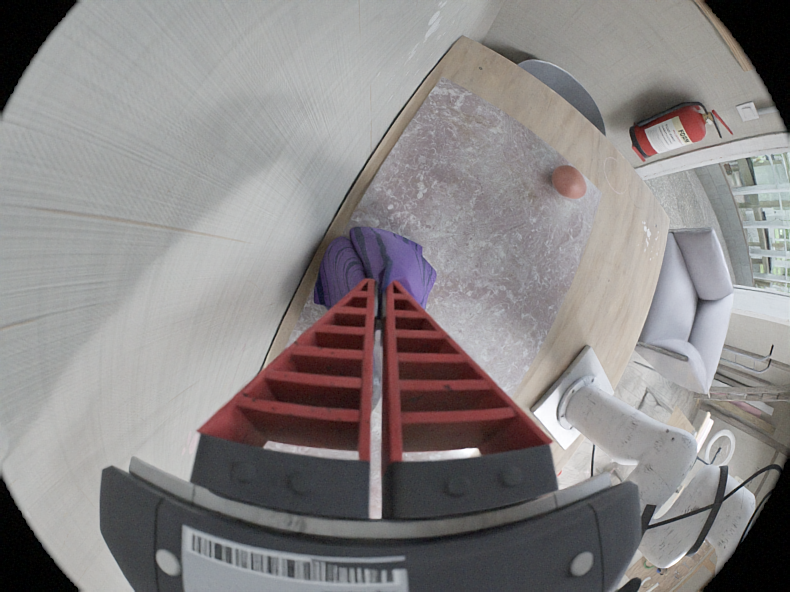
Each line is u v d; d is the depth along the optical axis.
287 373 0.061
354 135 0.273
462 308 0.427
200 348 0.176
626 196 0.433
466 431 0.061
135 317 0.089
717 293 0.701
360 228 0.340
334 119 0.199
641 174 0.886
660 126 0.485
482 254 0.420
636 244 0.446
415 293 0.116
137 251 0.077
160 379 0.128
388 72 0.229
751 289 0.592
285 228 0.244
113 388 0.079
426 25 0.209
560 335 0.449
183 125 0.068
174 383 0.148
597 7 0.288
